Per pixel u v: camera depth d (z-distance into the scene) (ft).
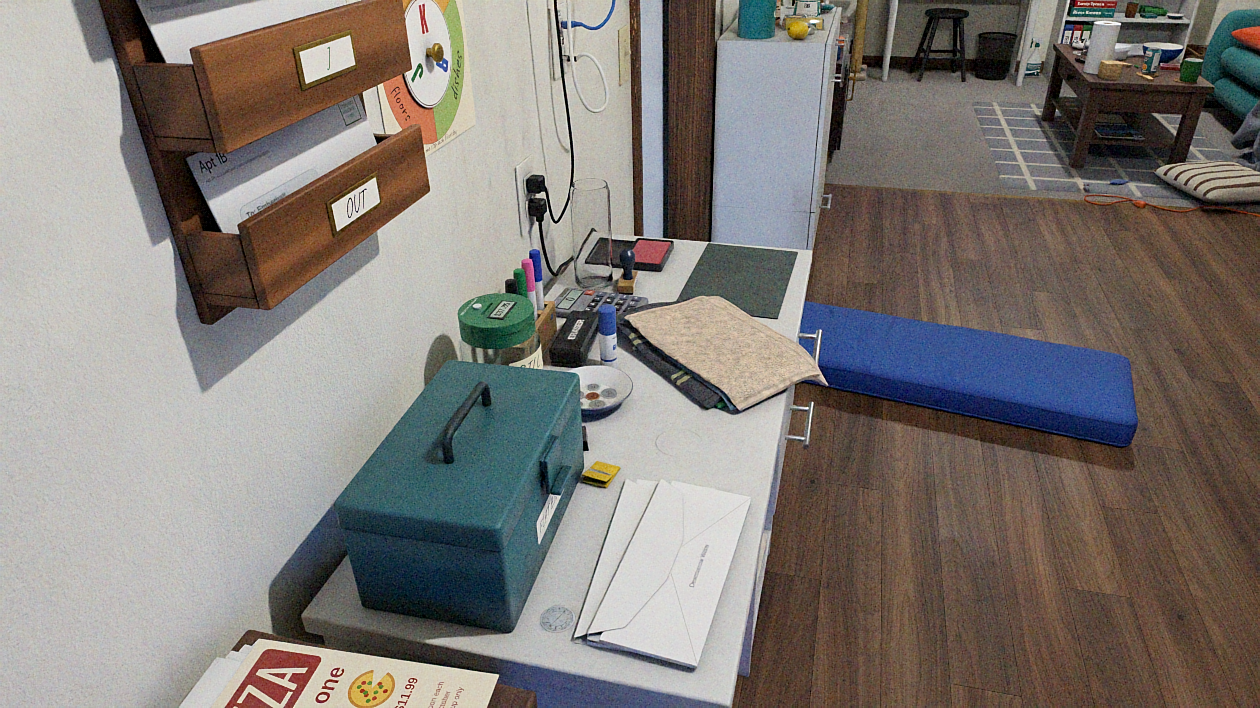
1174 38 18.631
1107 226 11.654
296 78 2.129
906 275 10.416
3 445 1.713
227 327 2.324
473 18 3.574
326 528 2.918
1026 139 15.228
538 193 4.320
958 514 6.621
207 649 2.388
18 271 1.703
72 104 1.779
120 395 1.991
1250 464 7.070
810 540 6.407
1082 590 5.905
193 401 2.228
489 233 3.995
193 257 2.108
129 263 1.974
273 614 2.674
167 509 2.179
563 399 2.918
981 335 8.446
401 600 2.619
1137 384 8.177
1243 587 5.888
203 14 2.017
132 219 1.968
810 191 9.697
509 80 4.019
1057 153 14.482
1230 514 6.542
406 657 2.688
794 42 8.928
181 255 2.115
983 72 19.923
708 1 8.809
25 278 1.720
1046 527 6.468
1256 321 9.219
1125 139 13.574
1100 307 9.579
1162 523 6.476
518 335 3.345
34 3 1.669
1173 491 6.795
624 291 4.583
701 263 4.914
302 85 2.147
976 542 6.346
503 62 3.928
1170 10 18.557
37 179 1.721
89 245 1.861
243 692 2.186
